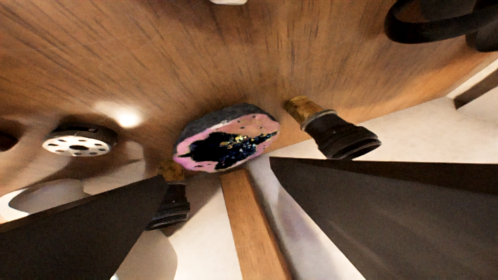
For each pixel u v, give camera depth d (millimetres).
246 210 147
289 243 135
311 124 101
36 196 85
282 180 59
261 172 194
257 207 147
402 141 187
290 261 127
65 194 91
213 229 156
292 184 52
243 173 178
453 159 160
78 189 96
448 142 174
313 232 138
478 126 182
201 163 112
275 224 148
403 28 50
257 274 112
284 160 53
